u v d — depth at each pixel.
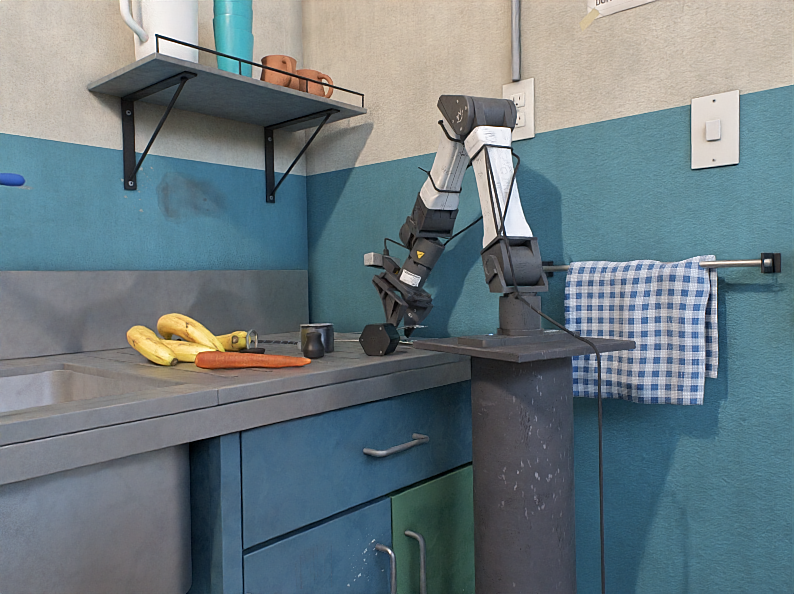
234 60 1.321
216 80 1.243
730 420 1.049
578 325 1.146
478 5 1.343
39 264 1.233
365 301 1.587
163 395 0.764
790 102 0.982
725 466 1.057
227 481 0.839
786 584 1.007
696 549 1.091
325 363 1.025
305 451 0.936
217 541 0.841
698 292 1.011
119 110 1.347
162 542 0.814
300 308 1.677
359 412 1.018
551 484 0.922
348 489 1.001
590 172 1.192
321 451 0.959
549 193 1.248
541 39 1.250
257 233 1.604
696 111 1.064
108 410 0.708
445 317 1.425
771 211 1.002
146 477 0.798
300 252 1.706
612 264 1.107
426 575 1.144
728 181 1.040
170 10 1.210
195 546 0.881
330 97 1.647
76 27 1.285
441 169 1.179
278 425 0.900
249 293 1.559
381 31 1.524
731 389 1.047
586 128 1.195
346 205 1.621
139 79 1.231
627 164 1.147
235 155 1.556
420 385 1.106
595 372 1.127
